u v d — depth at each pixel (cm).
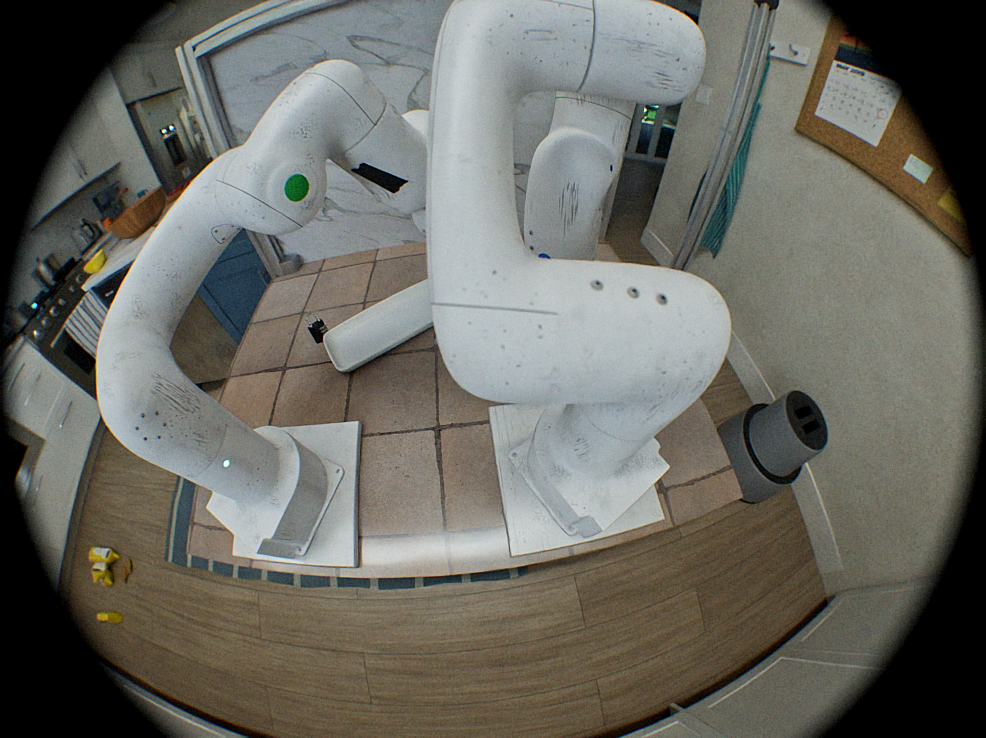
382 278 60.5
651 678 62.3
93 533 66.2
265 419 41.1
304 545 29.2
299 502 27.8
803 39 35.7
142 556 70.7
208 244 20.7
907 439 42.1
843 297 67.9
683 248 37.1
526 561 31.0
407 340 50.3
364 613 78.5
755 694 36.9
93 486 82.3
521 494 34.6
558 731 53.9
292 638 68.8
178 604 63.8
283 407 42.5
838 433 74.2
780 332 103.9
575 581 86.5
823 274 75.3
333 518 32.1
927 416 34.7
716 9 60.5
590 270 13.8
